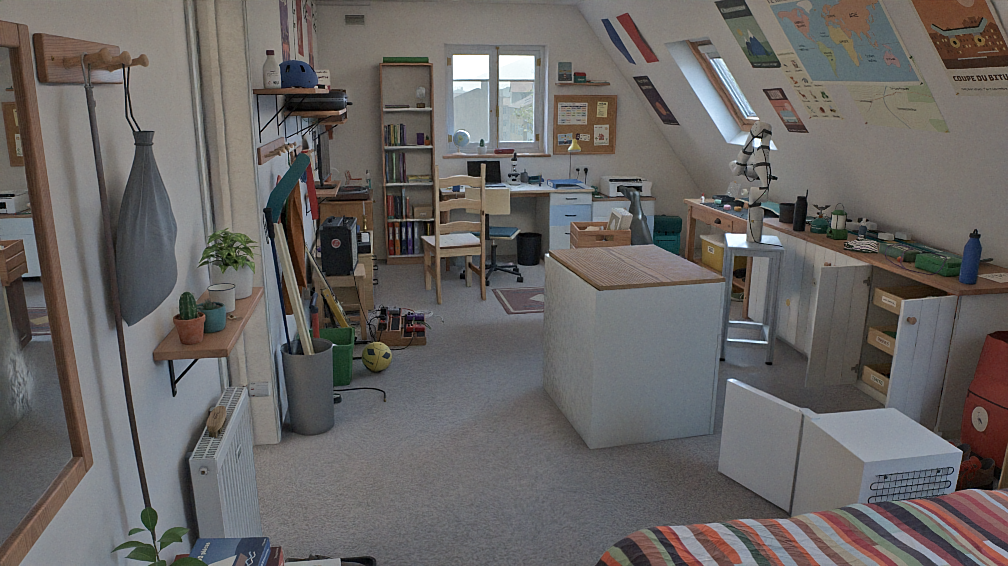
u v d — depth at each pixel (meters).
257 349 3.248
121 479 1.394
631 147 7.260
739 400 2.948
